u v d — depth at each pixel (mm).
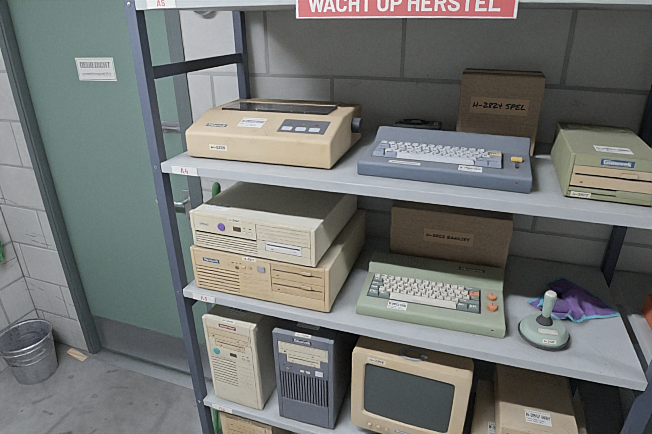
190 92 1580
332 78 1393
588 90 1172
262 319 1305
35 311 2502
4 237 2270
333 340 1188
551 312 1025
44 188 2048
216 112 1160
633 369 938
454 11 743
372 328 1086
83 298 2337
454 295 1135
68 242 2202
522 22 1159
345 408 1397
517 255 1424
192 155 1121
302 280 1122
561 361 969
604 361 964
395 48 1294
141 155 1829
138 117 1756
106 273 2216
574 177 841
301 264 1096
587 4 720
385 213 1521
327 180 962
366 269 1341
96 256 2189
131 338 2366
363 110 1399
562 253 1373
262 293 1182
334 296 1177
